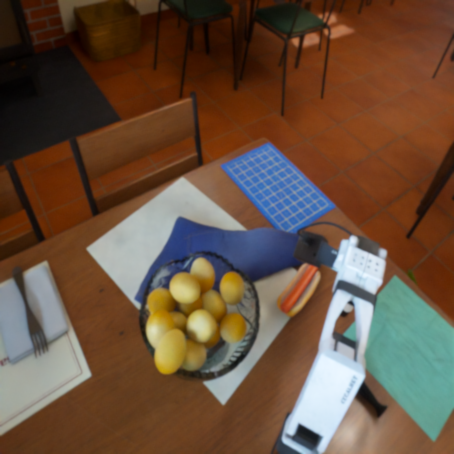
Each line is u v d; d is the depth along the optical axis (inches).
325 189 80.81
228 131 91.19
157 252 30.09
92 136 32.50
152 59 111.25
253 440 22.03
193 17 87.86
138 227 31.55
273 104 100.46
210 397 23.41
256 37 126.46
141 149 36.27
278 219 33.21
